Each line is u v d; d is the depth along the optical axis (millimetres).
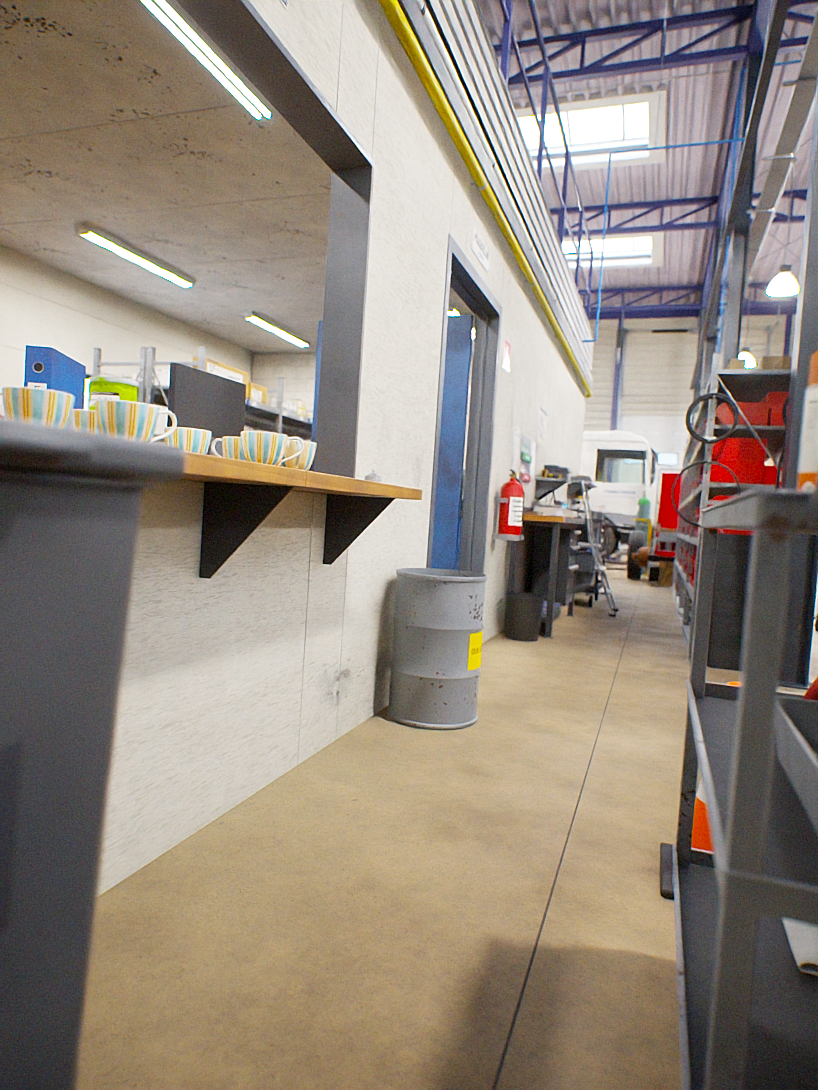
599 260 20387
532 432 6097
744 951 638
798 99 6964
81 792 578
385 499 2369
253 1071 1097
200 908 1523
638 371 23956
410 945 1442
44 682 529
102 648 581
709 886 1353
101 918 1464
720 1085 647
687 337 23426
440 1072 1119
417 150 3005
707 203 15776
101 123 4562
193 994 1259
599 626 6069
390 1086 1086
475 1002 1286
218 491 1768
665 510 12993
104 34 3670
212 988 1277
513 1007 1279
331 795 2162
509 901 1631
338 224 2623
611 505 15350
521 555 6053
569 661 4469
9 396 1175
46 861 552
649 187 15717
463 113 3319
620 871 1806
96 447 524
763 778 630
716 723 1232
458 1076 1114
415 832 1950
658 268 20492
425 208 3152
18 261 7229
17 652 503
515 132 4462
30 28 3661
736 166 12997
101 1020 1182
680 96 12333
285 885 1637
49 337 7660
